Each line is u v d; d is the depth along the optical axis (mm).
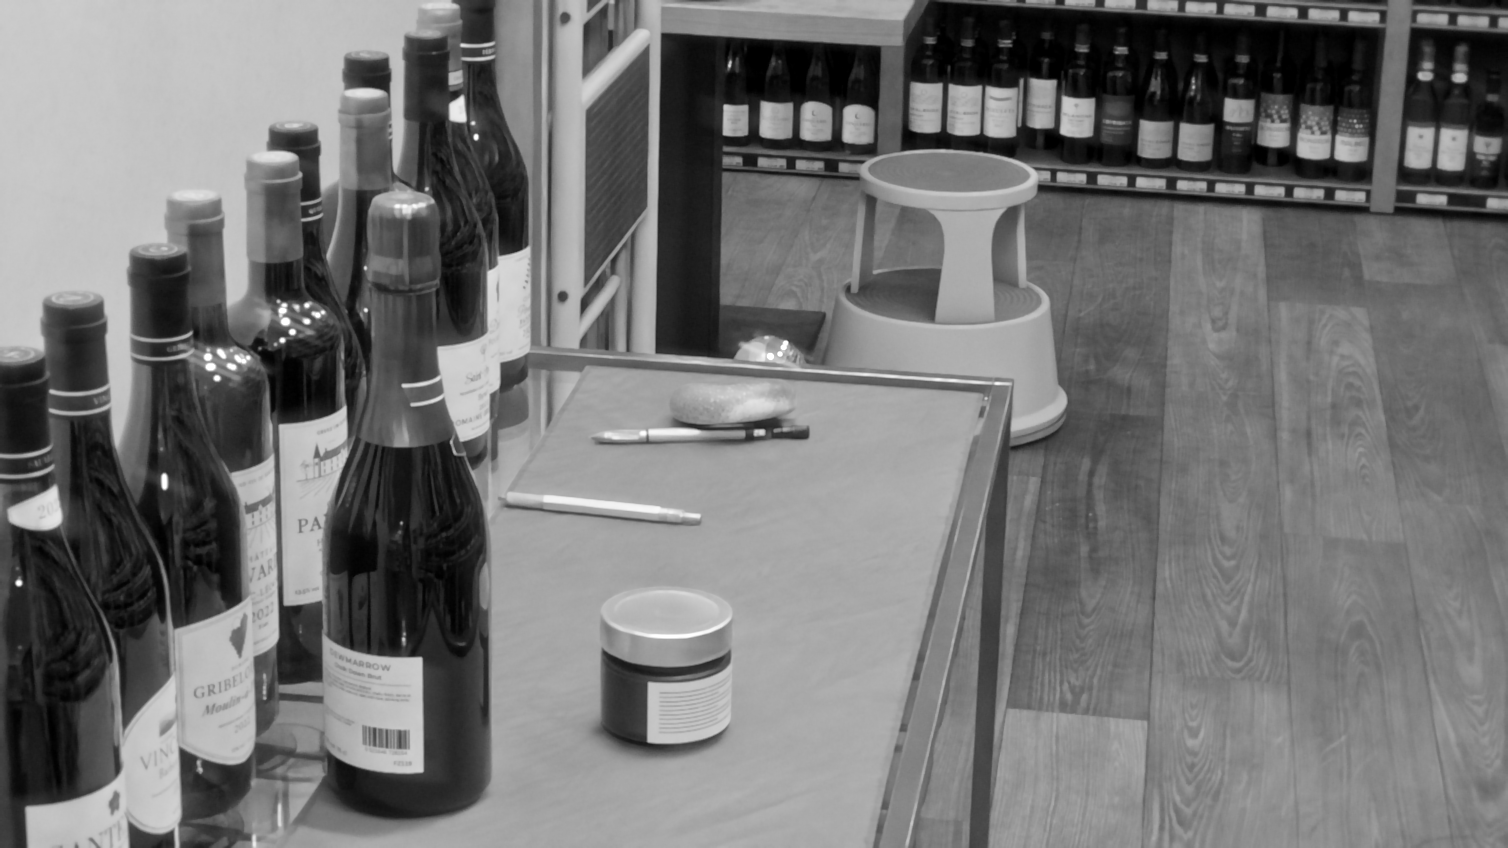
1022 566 4754
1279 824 3940
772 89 6916
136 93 2095
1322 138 6759
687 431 2198
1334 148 6784
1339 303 6116
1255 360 5756
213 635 1598
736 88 6929
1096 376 5643
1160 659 4429
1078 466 5186
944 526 2058
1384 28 7009
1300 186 6764
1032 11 7150
